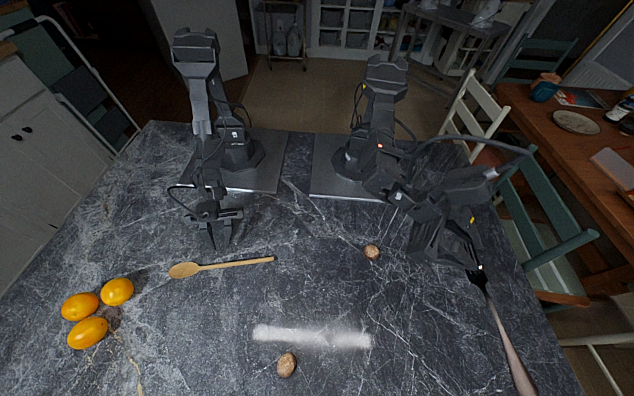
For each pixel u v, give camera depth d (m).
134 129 2.114
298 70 2.965
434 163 0.976
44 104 1.224
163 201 0.796
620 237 0.829
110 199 0.790
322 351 0.557
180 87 2.585
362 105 2.538
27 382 0.498
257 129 1.038
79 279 0.629
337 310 0.613
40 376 0.505
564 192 1.892
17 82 1.109
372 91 0.493
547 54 3.538
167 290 0.623
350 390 0.515
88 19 2.639
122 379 0.508
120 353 0.536
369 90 0.500
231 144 0.848
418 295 0.646
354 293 0.641
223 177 0.858
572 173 0.954
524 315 0.628
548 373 0.551
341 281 0.660
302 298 0.627
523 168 0.820
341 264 0.690
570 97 1.313
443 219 0.352
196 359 0.536
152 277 0.642
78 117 1.522
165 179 0.855
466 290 0.661
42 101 1.214
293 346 0.560
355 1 2.752
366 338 0.577
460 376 0.540
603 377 1.146
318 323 0.592
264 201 0.816
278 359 0.543
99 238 0.703
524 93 1.326
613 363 1.184
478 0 2.325
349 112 2.444
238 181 0.850
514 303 0.645
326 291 0.641
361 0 2.738
